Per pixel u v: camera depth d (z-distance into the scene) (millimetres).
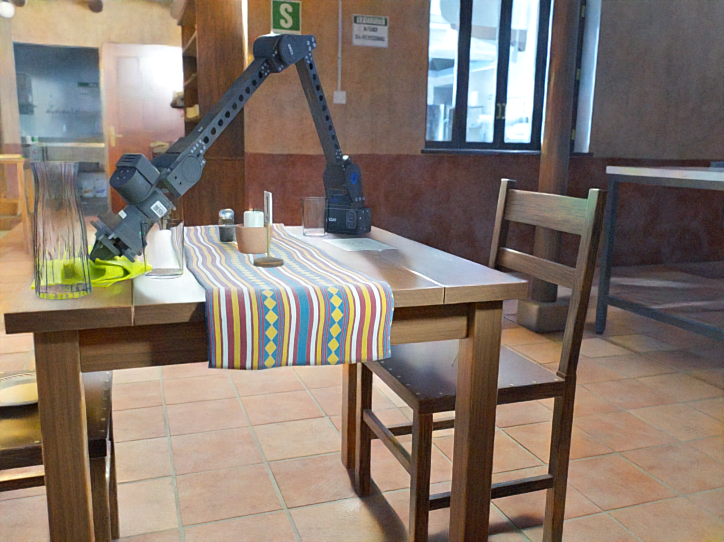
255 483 1912
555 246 3469
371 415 1750
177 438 2190
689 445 2222
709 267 5613
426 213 4853
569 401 1542
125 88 8070
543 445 2194
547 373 1562
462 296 1137
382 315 1056
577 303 1500
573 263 5393
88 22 7945
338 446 2156
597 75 5118
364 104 4531
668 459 2113
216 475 1954
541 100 5191
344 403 1983
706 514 1797
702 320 3853
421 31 4566
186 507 1781
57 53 10996
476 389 1221
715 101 5562
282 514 1757
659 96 5357
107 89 7998
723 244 5912
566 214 1566
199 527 1691
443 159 4814
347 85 4465
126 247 1166
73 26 7900
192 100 5490
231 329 983
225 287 1030
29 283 1080
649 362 3073
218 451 2106
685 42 5339
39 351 950
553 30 3290
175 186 1190
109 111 8053
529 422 2375
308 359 1031
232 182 4478
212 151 4393
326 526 1705
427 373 1546
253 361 995
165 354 1031
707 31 5391
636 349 3267
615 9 5057
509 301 4233
